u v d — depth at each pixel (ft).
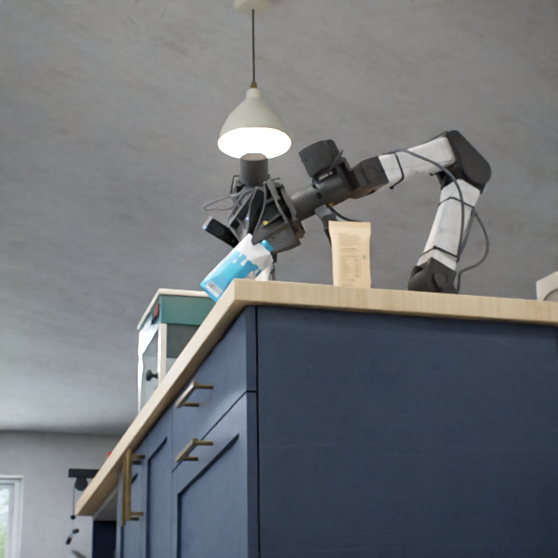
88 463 30.965
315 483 7.677
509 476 7.984
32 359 25.810
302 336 7.935
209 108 16.459
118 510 11.790
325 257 21.134
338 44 15.105
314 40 15.016
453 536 7.784
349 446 7.796
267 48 15.158
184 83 15.871
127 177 18.263
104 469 12.166
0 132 16.975
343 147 17.520
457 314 8.159
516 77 15.891
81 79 15.750
